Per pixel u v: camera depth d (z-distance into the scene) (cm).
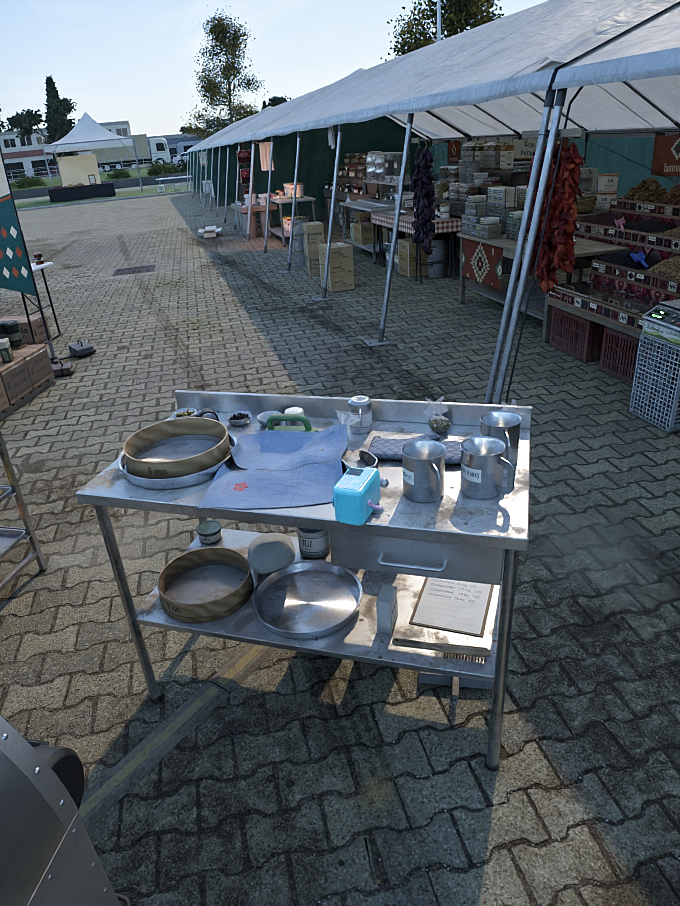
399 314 648.9
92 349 588.3
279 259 1016.3
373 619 186.2
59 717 205.1
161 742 192.8
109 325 691.8
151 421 432.6
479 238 603.0
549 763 179.1
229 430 200.0
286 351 557.1
